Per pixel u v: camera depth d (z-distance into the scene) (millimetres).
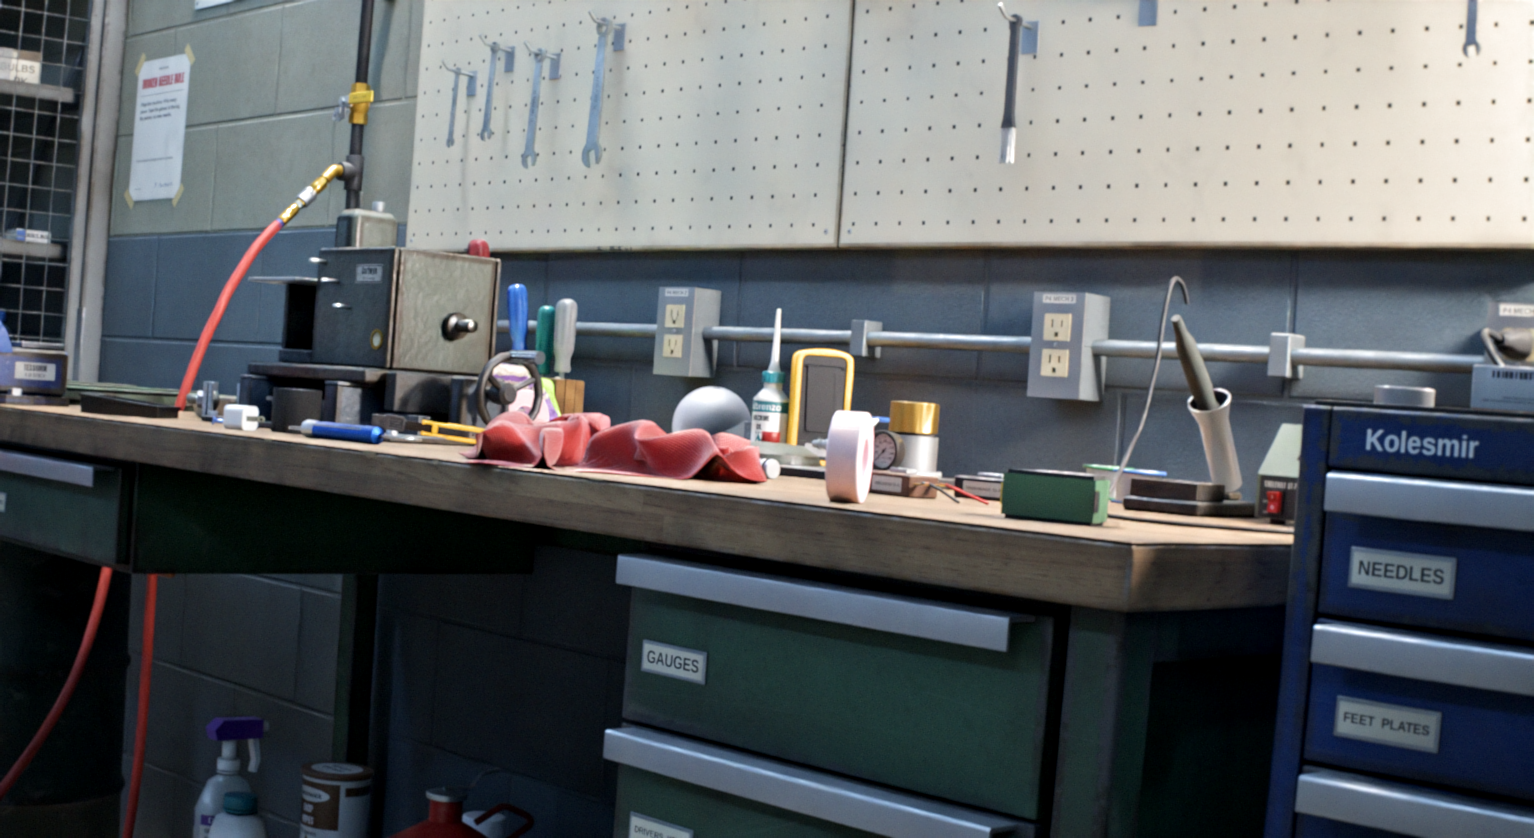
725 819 1557
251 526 2466
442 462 1793
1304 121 1951
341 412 2273
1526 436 1160
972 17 2284
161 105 3832
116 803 3391
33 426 2457
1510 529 1166
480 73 3000
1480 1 1803
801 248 2488
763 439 2234
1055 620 1329
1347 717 1244
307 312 2487
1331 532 1261
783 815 1510
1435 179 1839
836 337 2425
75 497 2442
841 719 1469
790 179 2499
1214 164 2032
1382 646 1199
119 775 3404
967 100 2286
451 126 2993
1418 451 1215
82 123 3930
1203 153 2042
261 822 2510
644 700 1634
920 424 1975
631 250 2735
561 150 2846
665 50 2685
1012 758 1349
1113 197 2128
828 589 1444
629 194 2731
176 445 2169
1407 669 1185
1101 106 2143
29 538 2543
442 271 2331
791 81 2503
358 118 3199
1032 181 2212
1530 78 1764
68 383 3130
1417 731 1206
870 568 1403
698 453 1747
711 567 1551
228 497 2441
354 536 2569
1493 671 1141
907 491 1693
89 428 2335
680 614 1605
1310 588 1272
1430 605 1205
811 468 2021
